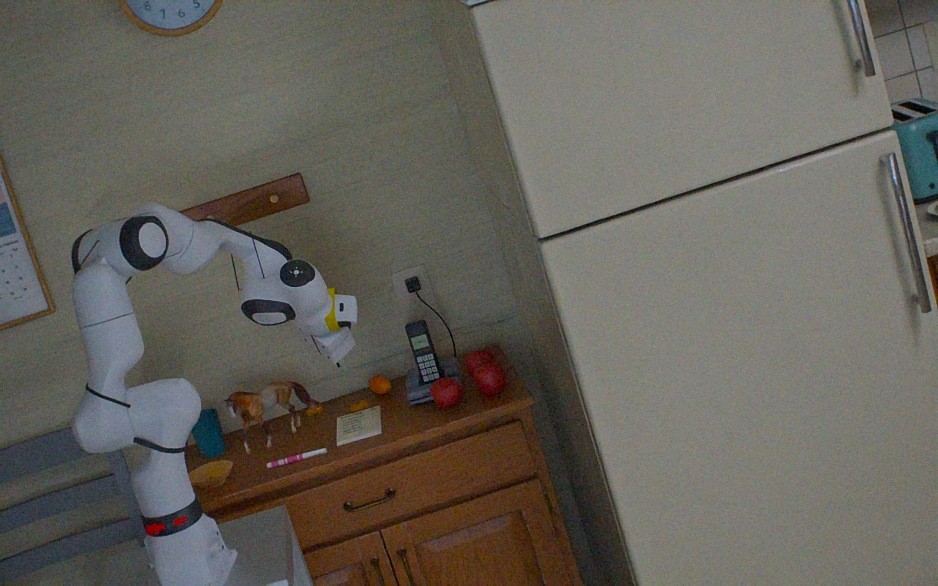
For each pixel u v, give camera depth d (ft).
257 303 13.143
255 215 14.541
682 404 12.848
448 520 13.935
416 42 14.482
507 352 15.161
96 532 14.629
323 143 14.550
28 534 14.892
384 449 13.683
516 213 13.070
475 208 14.852
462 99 14.013
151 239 12.136
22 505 14.522
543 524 14.058
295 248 14.703
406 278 14.877
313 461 13.754
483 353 14.319
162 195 14.447
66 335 14.577
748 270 12.702
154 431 12.100
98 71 14.155
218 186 14.499
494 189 13.887
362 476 13.754
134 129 14.298
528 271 13.480
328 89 14.461
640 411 12.812
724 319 12.755
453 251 14.904
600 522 14.143
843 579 13.352
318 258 14.750
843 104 12.540
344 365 14.020
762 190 12.589
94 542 14.648
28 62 14.055
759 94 12.435
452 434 13.858
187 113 14.334
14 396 14.621
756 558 13.202
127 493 14.591
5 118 14.123
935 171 14.022
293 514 13.739
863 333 12.939
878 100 12.572
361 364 14.997
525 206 12.477
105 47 14.122
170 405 12.072
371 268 14.833
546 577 14.160
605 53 12.213
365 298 14.880
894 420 13.127
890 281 12.883
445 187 14.777
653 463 12.914
